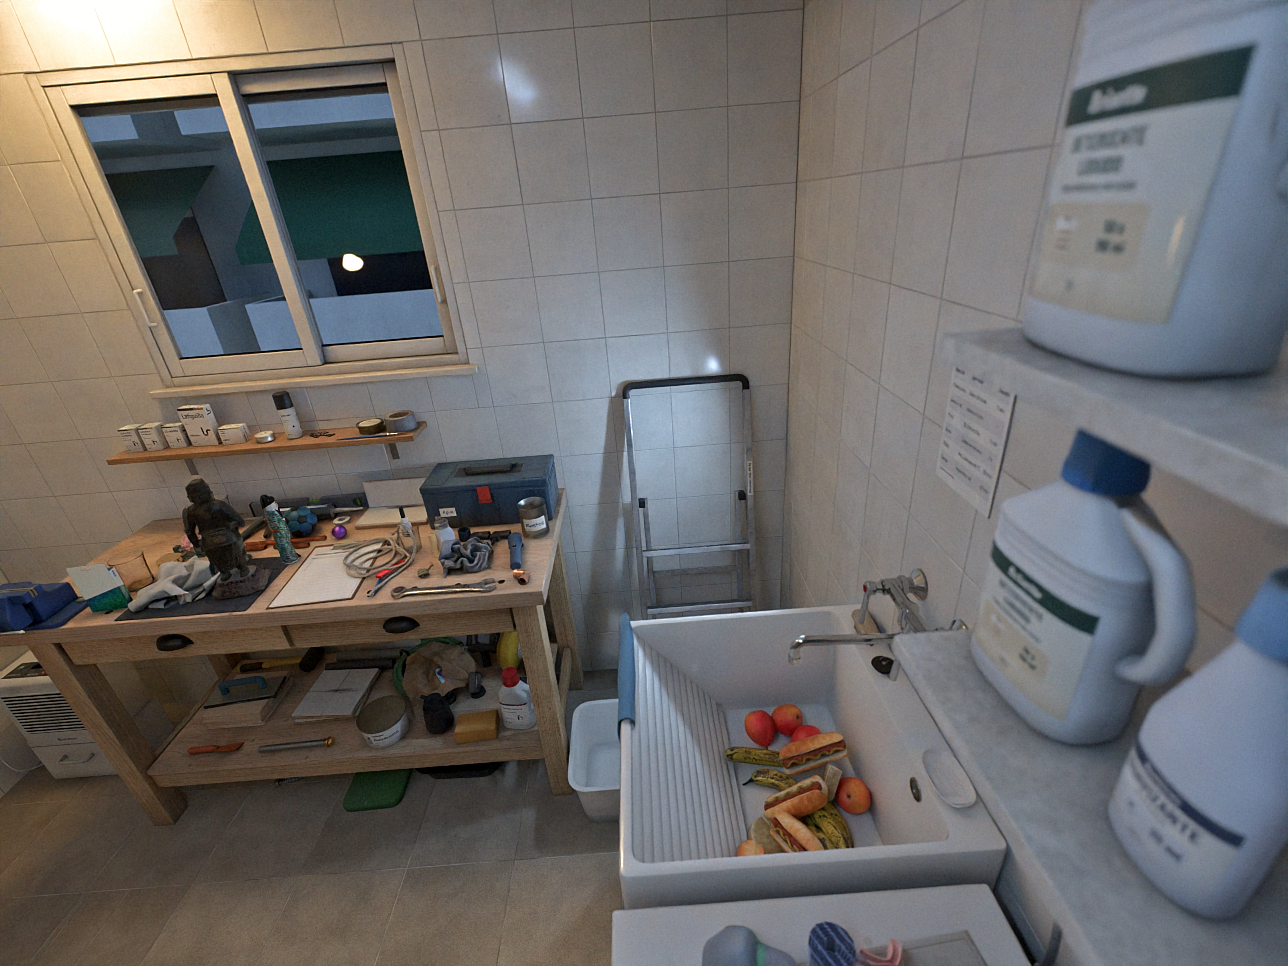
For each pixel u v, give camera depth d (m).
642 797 0.998
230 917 1.670
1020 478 0.771
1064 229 0.375
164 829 1.936
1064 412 0.341
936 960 0.755
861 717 1.236
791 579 2.110
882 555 1.256
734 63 1.536
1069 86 0.636
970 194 0.833
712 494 2.104
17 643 1.538
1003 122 0.749
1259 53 0.263
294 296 1.767
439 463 1.958
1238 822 0.328
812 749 1.269
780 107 1.583
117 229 1.671
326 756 1.857
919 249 0.992
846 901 0.827
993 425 0.815
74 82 1.514
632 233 1.711
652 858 0.914
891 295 1.113
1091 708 0.457
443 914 1.636
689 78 1.547
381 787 1.989
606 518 2.135
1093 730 0.468
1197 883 0.356
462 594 1.524
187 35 1.475
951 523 0.957
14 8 1.441
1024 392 0.376
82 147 1.580
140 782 1.852
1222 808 0.332
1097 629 0.428
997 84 0.755
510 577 1.579
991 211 0.788
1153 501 0.571
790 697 1.478
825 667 1.433
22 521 2.068
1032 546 0.467
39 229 1.660
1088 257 0.354
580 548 2.189
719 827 1.123
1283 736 0.311
